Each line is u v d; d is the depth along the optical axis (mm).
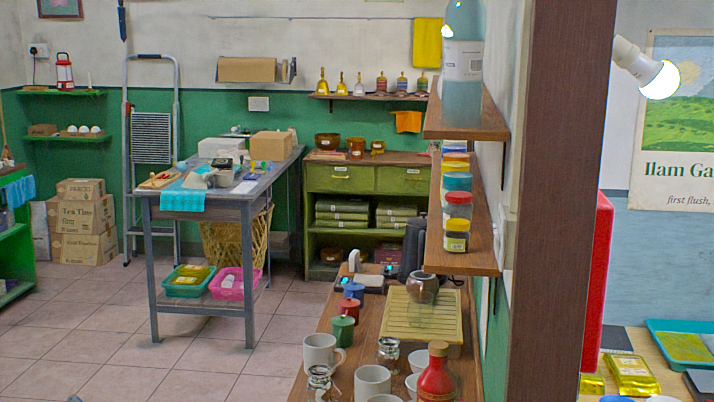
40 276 4501
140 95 4613
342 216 4336
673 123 1751
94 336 3681
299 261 4745
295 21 4356
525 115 1040
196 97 4566
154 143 4565
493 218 1628
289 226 4717
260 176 3669
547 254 1073
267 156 4054
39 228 4709
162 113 4539
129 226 4682
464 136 1282
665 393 1569
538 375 1127
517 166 1131
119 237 4904
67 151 4785
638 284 1873
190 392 3148
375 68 4367
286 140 4099
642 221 1828
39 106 4726
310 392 1685
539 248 1072
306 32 4364
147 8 4455
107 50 4562
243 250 3414
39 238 4710
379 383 1623
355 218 4328
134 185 4678
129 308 4027
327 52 4380
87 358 3449
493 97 1778
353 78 4401
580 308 1088
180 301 3563
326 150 4374
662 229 1827
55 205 4613
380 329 2103
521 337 1114
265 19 4376
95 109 4679
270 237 4507
